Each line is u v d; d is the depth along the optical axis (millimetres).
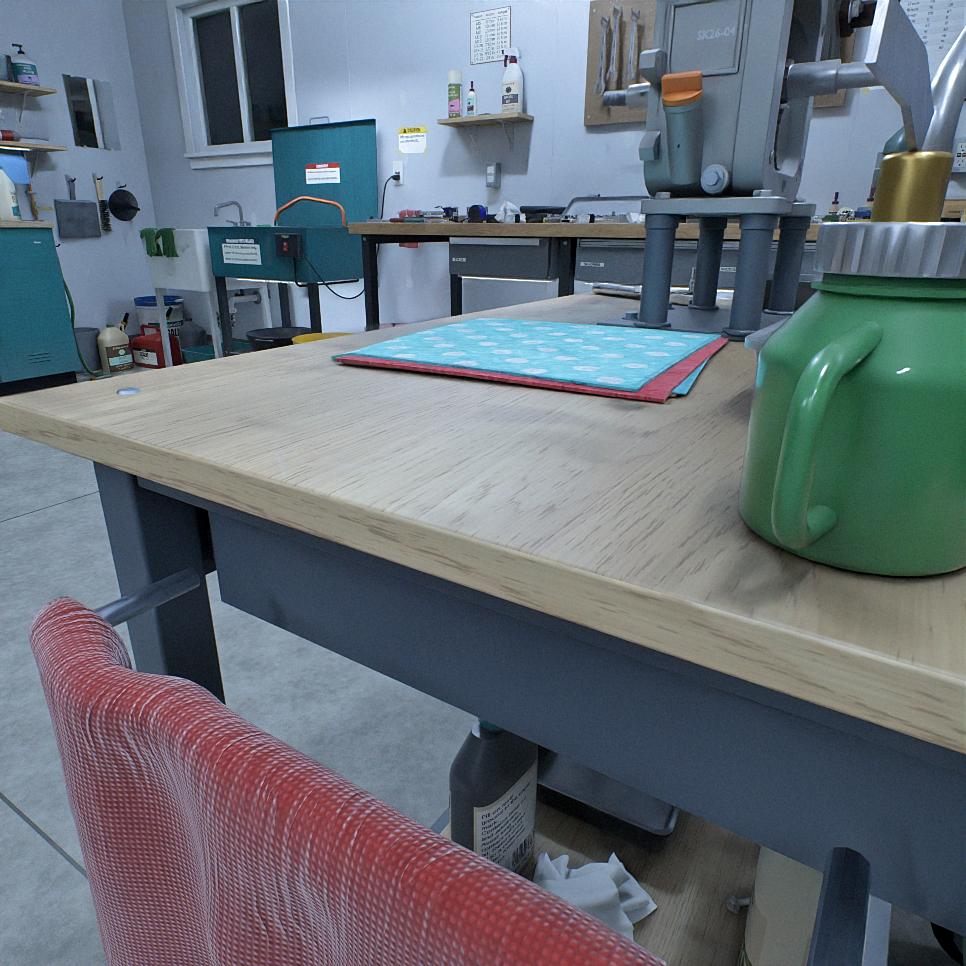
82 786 282
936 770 217
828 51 656
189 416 335
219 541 410
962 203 2000
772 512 160
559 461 274
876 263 170
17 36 3876
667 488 246
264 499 259
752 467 204
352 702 1332
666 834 744
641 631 183
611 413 344
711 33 512
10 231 3519
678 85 507
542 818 818
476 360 440
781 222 664
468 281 3497
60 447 341
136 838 286
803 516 157
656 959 170
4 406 363
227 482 269
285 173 3894
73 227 4279
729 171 535
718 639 171
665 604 177
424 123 3368
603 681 281
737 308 556
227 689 1368
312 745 1222
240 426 319
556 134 3022
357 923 202
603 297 906
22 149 3825
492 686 318
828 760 237
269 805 217
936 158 160
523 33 2971
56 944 882
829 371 149
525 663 302
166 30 4158
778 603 171
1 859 1000
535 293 3307
